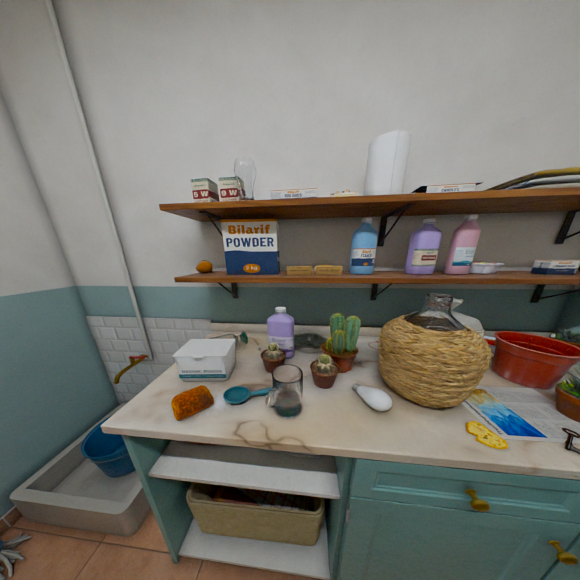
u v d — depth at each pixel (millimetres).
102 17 634
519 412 459
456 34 563
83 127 717
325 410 472
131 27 635
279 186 739
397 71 602
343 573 537
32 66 698
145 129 725
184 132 715
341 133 666
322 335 898
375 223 745
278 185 738
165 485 602
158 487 573
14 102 742
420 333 436
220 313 943
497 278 549
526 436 400
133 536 739
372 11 566
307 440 397
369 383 567
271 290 877
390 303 839
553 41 548
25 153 798
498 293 779
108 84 691
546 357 495
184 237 841
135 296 945
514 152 635
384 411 467
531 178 509
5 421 756
